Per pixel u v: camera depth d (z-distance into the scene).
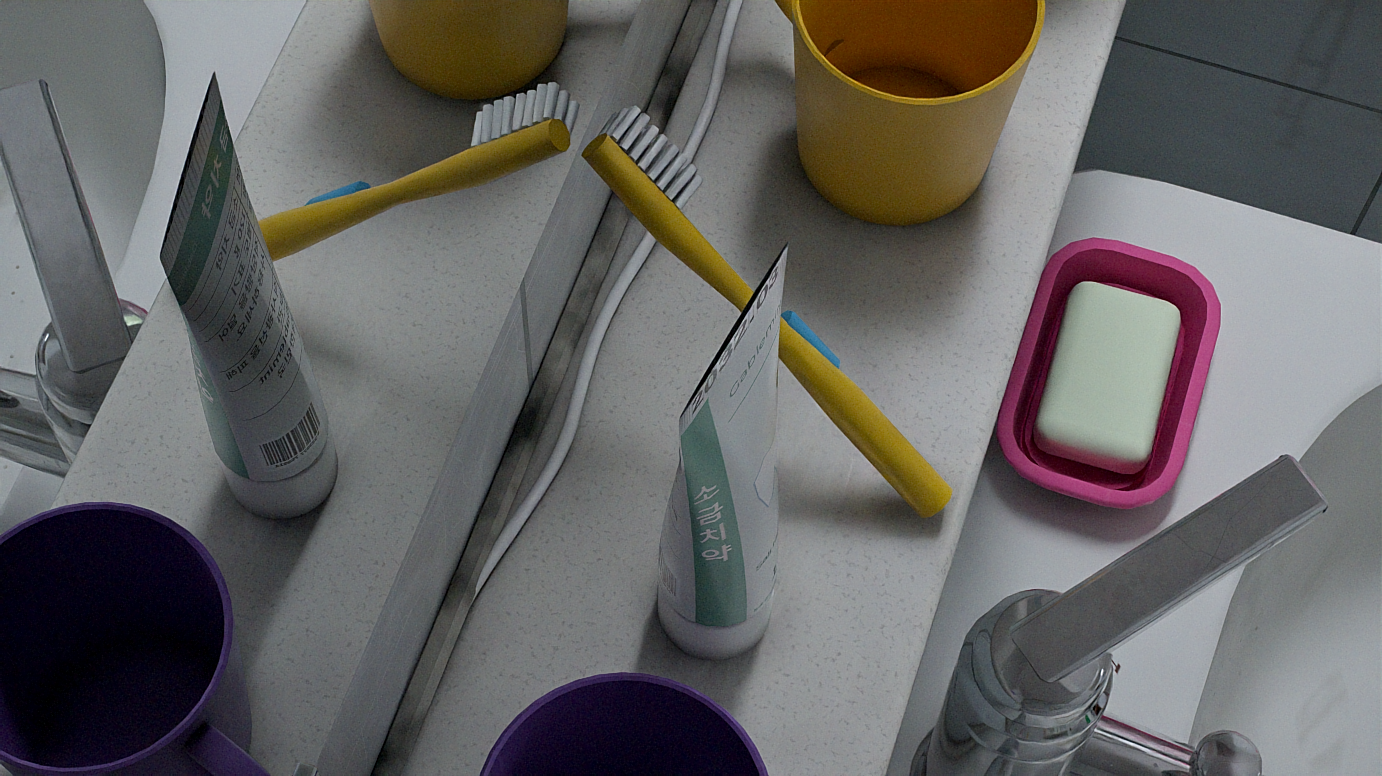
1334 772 0.990
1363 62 1.423
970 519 0.890
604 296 0.701
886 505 0.672
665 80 0.729
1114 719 0.780
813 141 0.693
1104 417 0.883
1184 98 1.509
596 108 0.654
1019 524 0.889
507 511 0.665
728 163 0.723
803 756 0.638
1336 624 1.012
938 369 0.692
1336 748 0.994
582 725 0.585
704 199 0.717
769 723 0.642
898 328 0.698
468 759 0.636
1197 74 1.484
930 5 0.710
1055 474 0.874
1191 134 1.538
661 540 0.608
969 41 0.712
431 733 0.639
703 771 0.596
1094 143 1.581
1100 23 0.749
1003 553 0.883
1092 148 1.587
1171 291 0.923
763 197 0.718
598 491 0.672
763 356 0.541
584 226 0.687
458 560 0.656
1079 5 0.752
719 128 0.729
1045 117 0.733
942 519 0.670
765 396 0.552
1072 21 0.749
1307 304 0.934
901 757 0.847
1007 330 0.698
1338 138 1.493
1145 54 1.484
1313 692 1.002
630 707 0.581
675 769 0.606
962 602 0.874
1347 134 1.486
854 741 0.640
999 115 0.671
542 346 0.680
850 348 0.695
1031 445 0.897
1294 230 0.949
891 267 0.707
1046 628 0.718
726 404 0.530
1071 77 0.739
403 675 0.631
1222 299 0.934
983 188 0.720
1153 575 0.722
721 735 0.571
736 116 0.731
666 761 0.604
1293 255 0.944
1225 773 0.747
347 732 0.588
